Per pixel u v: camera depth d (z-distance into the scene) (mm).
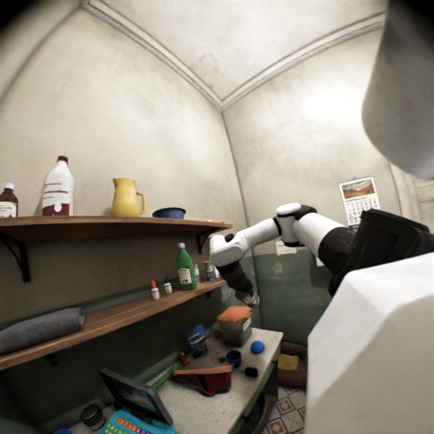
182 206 828
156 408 258
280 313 1409
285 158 1140
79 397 264
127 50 399
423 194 513
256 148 1301
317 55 588
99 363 365
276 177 1240
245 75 975
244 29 476
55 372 236
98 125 402
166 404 374
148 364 523
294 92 881
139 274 580
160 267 674
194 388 458
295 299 1290
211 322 913
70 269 354
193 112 985
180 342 693
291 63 754
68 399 233
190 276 602
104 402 323
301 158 1048
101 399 320
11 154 162
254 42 596
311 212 306
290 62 748
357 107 608
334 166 887
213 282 697
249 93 1168
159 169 700
